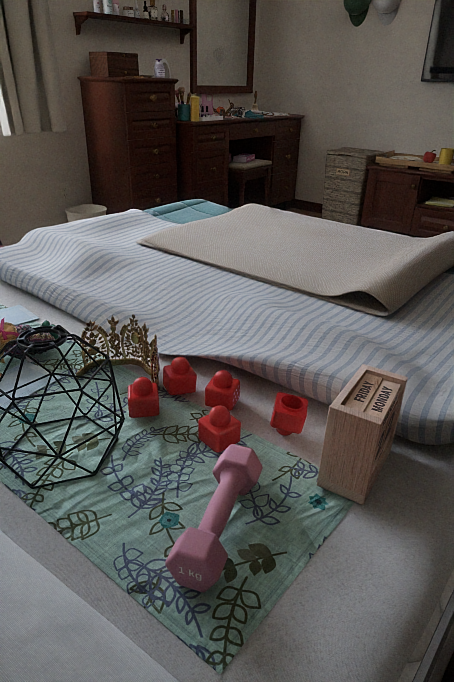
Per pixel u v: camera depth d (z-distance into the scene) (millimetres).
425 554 563
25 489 642
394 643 474
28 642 356
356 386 660
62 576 534
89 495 636
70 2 2796
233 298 1096
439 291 1214
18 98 2565
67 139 3040
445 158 3321
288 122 3913
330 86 3849
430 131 3517
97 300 1079
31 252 1429
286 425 720
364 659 459
